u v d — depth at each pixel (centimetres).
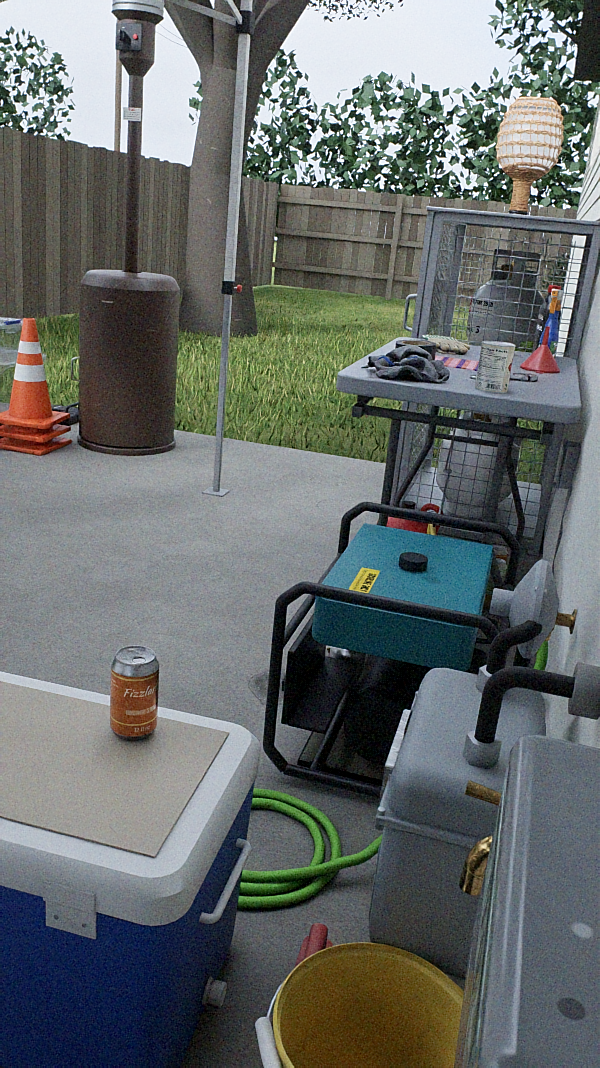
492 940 33.8
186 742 122.3
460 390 210.1
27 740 119.4
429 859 105.4
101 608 249.6
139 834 103.6
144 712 119.7
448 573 186.7
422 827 103.5
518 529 307.9
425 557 187.8
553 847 37.8
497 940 33.2
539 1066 27.8
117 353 386.2
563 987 30.7
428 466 413.3
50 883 99.8
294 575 285.1
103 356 387.9
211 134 873.3
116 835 103.1
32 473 363.9
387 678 179.7
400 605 160.2
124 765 116.1
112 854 100.5
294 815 168.8
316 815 169.0
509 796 42.2
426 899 107.3
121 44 358.0
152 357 391.2
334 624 170.9
